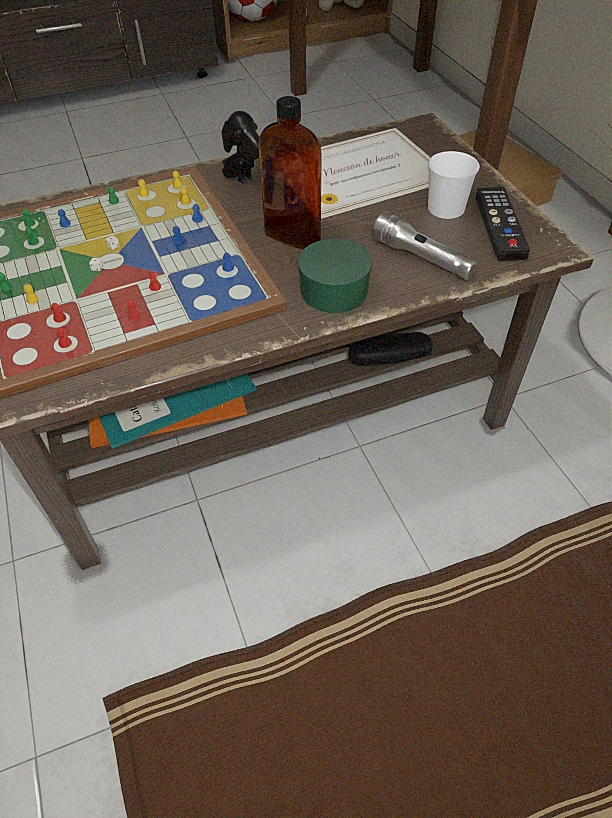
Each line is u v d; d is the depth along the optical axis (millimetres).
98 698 978
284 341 865
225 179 1124
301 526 1161
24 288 885
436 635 1025
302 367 1412
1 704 975
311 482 1221
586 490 1201
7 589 1093
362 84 2289
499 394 1222
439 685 977
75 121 2146
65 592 1088
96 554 1098
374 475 1229
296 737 934
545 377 1383
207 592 1084
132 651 1023
